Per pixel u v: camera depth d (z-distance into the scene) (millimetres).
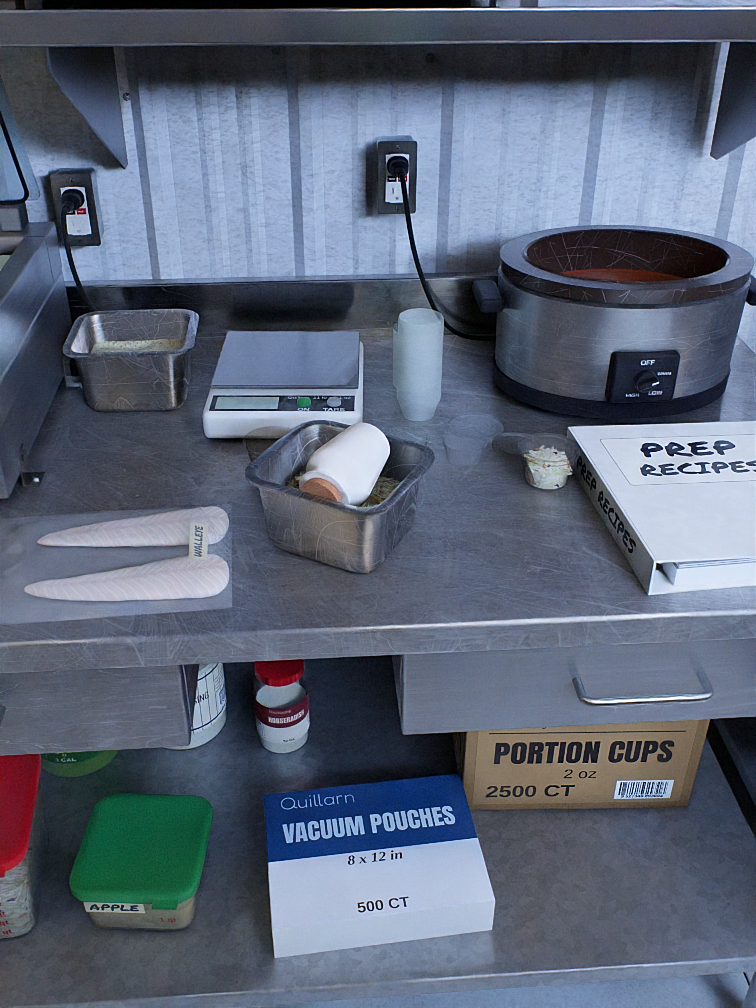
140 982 1389
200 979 1393
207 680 1695
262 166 1510
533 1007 1608
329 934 1408
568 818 1631
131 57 1406
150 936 1449
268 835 1516
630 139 1529
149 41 1003
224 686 1773
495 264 1619
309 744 1767
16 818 1397
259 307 1580
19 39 993
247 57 1424
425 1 1048
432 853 1489
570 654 1071
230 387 1331
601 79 1471
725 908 1491
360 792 1586
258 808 1646
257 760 1735
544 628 1019
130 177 1505
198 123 1470
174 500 1204
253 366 1381
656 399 1324
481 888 1438
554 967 1410
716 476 1180
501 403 1424
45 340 1360
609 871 1545
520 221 1585
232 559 1102
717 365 1360
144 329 1458
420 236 1586
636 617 1022
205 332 1596
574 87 1482
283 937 1397
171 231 1543
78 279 1434
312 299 1579
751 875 1540
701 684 1086
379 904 1415
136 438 1334
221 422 1297
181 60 1423
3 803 1419
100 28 993
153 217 1524
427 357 1557
